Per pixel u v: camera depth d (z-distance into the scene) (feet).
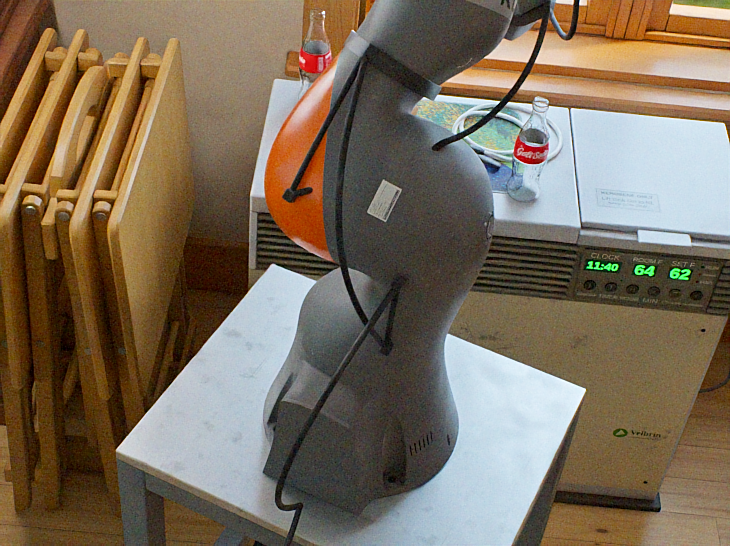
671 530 7.415
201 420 4.909
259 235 6.237
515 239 6.151
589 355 6.661
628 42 7.472
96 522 7.132
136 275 5.852
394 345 4.288
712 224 6.140
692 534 7.406
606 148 6.537
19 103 6.024
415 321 4.202
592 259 6.185
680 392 6.817
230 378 5.083
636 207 6.190
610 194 6.251
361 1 7.082
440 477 4.795
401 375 4.418
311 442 4.464
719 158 6.550
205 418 4.918
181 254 7.003
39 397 6.450
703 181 6.392
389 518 4.635
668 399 6.862
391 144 3.936
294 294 5.475
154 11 7.143
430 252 3.961
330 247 4.047
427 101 6.718
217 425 4.897
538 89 7.156
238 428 4.894
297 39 7.213
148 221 6.052
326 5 6.983
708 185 6.371
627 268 6.213
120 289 5.653
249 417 4.939
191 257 8.370
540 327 6.539
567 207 6.149
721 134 6.713
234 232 8.274
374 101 3.962
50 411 6.522
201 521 7.193
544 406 5.107
